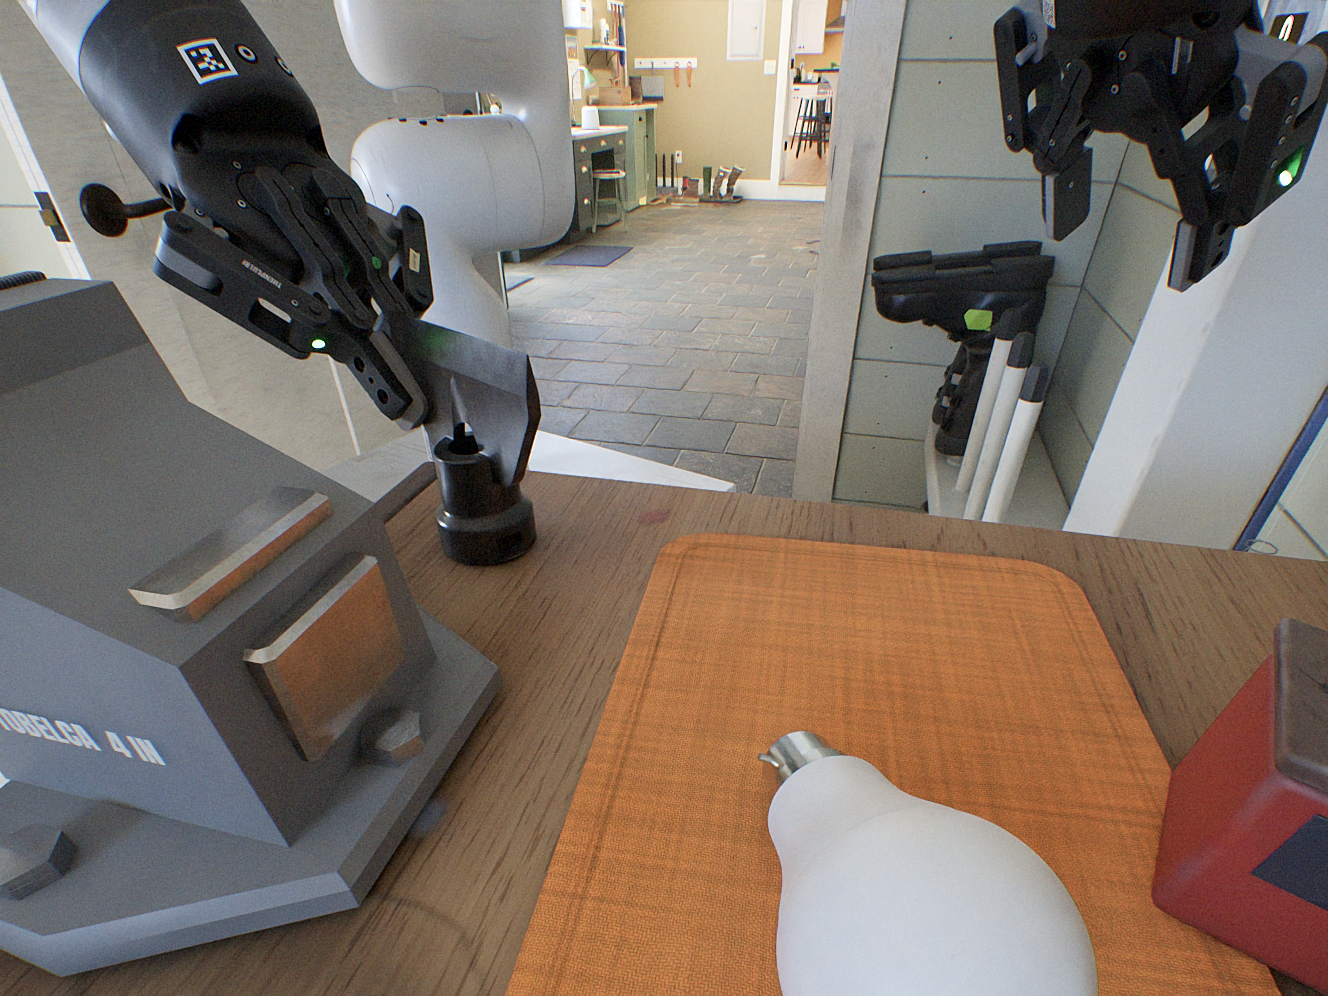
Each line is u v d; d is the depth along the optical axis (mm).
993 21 1257
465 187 523
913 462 1794
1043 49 304
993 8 1246
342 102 1328
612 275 4960
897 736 230
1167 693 251
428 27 463
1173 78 260
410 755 205
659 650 264
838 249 1524
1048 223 363
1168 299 736
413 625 227
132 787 184
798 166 9560
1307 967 161
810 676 253
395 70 479
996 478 1037
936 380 1659
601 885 188
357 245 299
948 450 1429
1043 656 261
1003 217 1432
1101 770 218
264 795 173
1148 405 747
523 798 215
